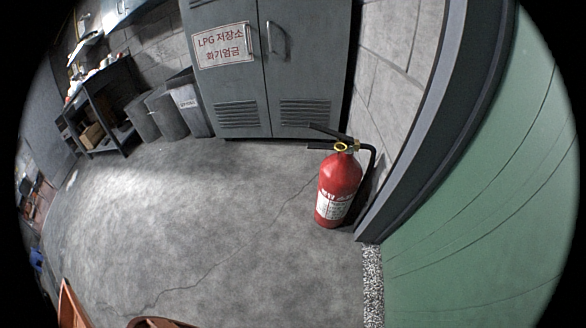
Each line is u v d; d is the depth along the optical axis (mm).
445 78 163
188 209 758
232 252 631
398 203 409
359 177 466
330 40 564
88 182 886
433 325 202
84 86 439
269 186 847
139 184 866
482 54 102
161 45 821
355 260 602
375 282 536
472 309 124
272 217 738
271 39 575
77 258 405
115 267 486
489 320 75
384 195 413
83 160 1169
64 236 452
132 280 472
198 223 711
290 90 770
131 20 483
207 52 603
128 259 537
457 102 178
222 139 1112
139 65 905
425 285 292
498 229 132
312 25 519
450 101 181
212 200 795
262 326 444
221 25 507
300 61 653
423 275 313
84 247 485
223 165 949
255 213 751
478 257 162
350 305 488
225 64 661
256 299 512
